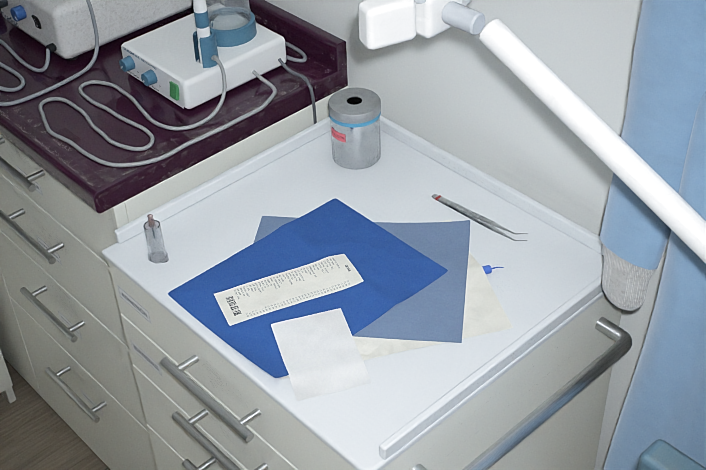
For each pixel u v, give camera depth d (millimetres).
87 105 1577
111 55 1689
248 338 1261
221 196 1478
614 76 1272
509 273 1335
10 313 2130
